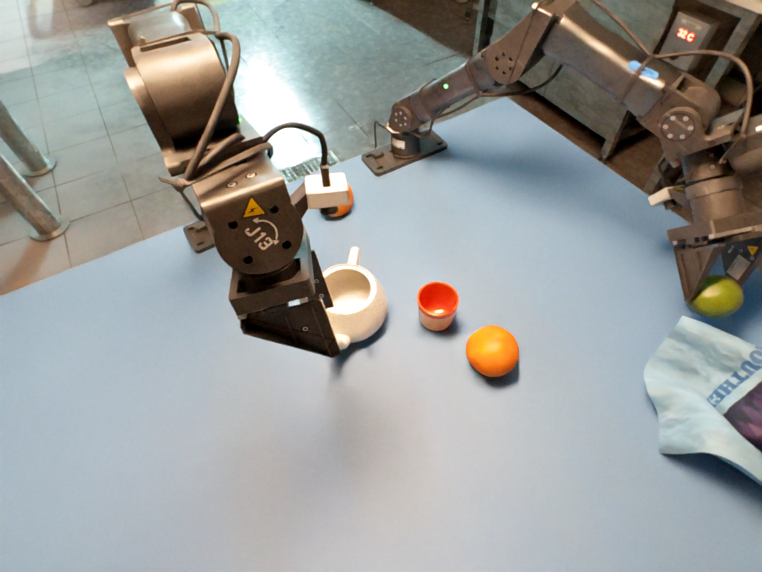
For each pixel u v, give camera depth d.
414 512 0.577
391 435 0.636
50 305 0.791
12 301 0.799
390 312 0.759
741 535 0.552
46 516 0.590
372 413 0.656
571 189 0.924
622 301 0.757
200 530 0.573
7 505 0.600
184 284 0.809
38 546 0.570
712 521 0.562
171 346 0.734
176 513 0.586
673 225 0.855
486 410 0.653
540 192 0.922
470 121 1.076
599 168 0.960
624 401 0.655
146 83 0.292
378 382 0.684
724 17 1.797
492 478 0.598
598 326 0.730
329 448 0.628
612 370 0.684
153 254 0.855
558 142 1.017
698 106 0.565
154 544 0.566
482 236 0.855
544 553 0.546
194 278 0.817
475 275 0.800
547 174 0.954
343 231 0.875
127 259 0.849
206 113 0.313
